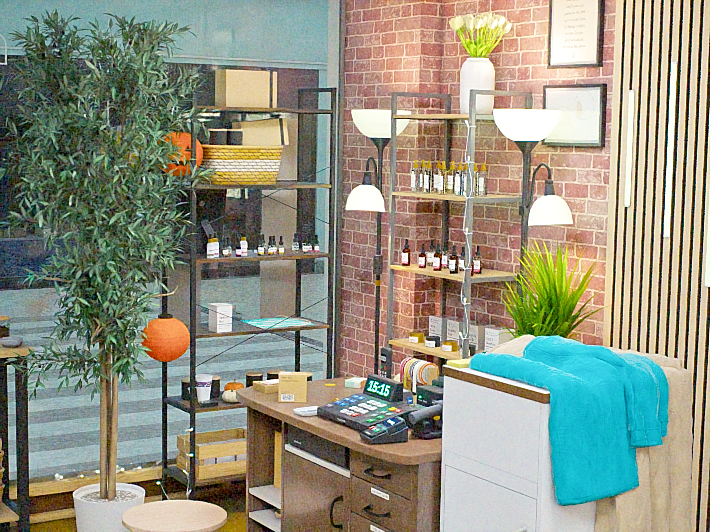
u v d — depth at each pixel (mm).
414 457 3798
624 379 3495
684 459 3682
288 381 4503
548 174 4939
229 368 9290
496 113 4996
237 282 14582
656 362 3705
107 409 5075
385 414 4112
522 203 5072
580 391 3428
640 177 4709
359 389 4761
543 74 5183
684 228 4537
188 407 5539
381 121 5598
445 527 3839
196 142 5362
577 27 4975
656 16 4603
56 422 7482
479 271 5319
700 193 4466
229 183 5525
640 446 3527
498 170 5457
